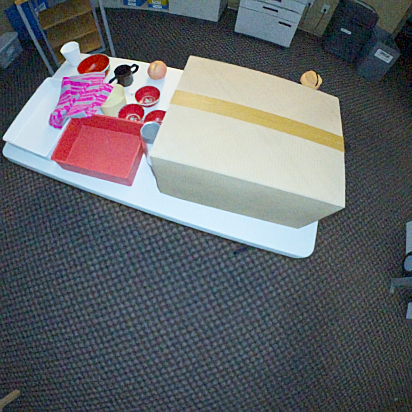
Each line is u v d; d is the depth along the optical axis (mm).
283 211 591
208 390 1074
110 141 792
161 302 1269
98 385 1053
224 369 1127
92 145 785
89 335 1171
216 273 1342
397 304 1238
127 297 1271
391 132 1816
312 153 517
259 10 1783
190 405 1033
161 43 2075
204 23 2231
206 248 1395
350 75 2070
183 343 1184
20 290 1232
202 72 598
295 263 1369
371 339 1156
